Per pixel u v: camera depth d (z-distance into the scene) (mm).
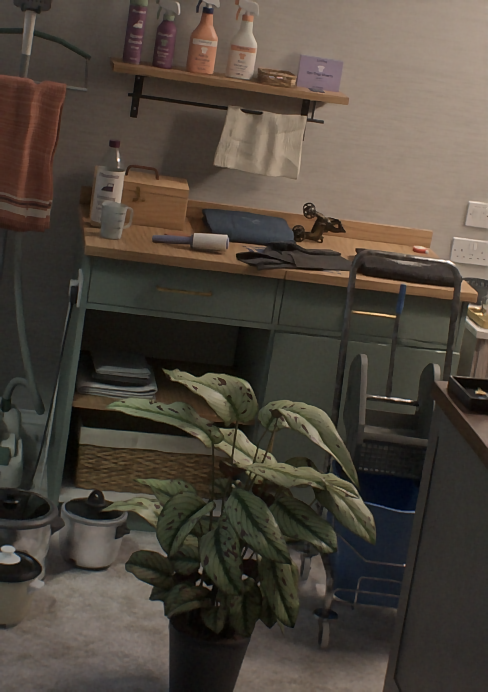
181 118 5325
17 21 5178
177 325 5457
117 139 5311
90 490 5026
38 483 5314
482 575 3424
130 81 5272
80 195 5302
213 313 4872
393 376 4980
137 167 5182
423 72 5403
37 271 5378
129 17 5101
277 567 3879
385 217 5503
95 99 5270
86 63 5063
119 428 5369
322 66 5257
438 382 3877
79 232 5263
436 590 3724
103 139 5305
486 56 5420
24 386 5200
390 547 4445
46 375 5467
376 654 4478
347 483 3888
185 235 5038
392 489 4775
